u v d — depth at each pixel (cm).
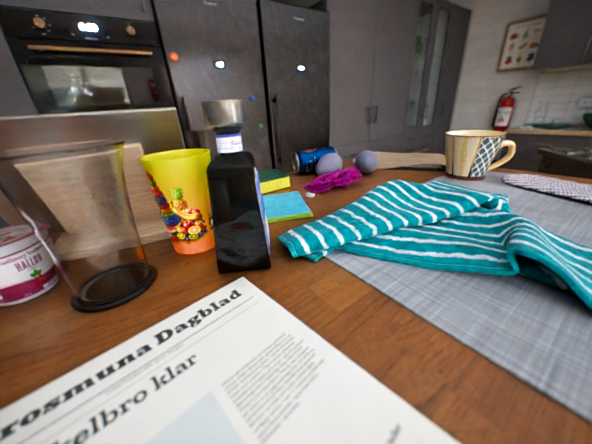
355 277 25.9
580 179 50.4
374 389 15.1
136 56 125.2
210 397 15.2
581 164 140.0
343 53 202.4
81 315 23.0
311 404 14.6
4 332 21.6
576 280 20.0
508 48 275.5
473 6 290.0
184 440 13.3
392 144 280.1
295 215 40.0
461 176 53.6
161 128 33.4
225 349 18.3
